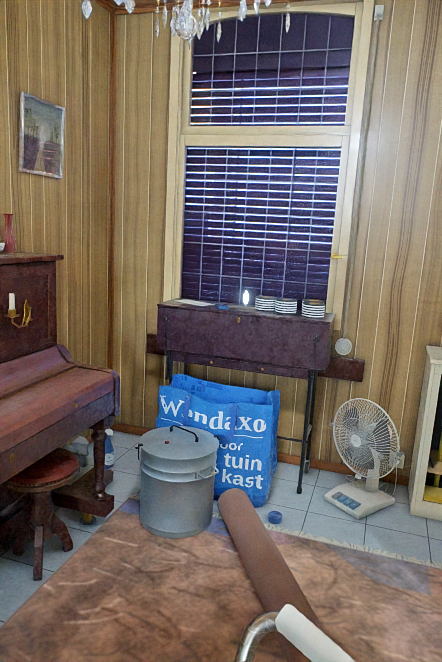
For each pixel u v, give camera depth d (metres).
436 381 2.629
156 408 3.555
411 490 2.868
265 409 2.653
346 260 2.974
